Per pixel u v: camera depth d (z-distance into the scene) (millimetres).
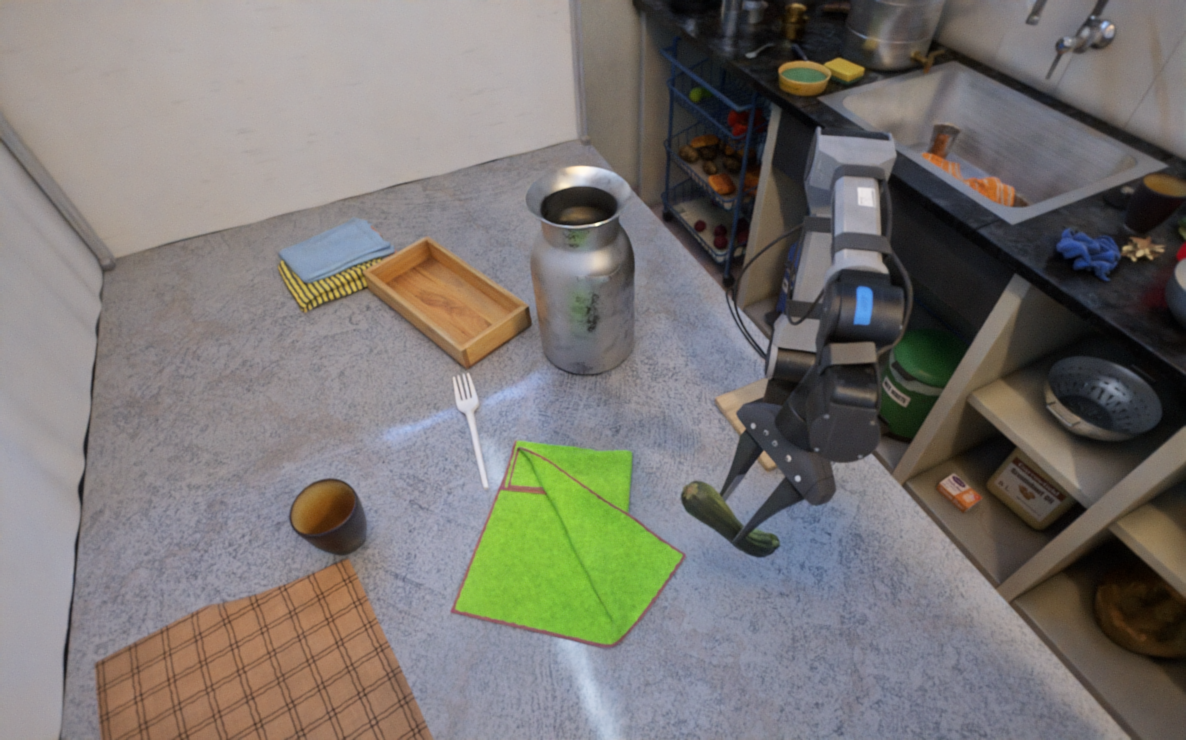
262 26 1135
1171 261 1162
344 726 712
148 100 1136
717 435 969
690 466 933
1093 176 1484
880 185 637
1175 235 1212
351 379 1060
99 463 958
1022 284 1219
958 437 1694
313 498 828
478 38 1312
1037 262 1168
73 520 882
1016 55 1640
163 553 858
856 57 1724
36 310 988
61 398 964
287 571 837
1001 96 1622
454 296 1177
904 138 1811
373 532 872
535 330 1129
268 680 746
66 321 1059
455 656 761
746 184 2201
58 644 771
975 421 1661
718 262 2343
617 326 988
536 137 1523
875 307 516
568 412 1004
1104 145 1444
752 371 1053
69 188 1176
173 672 755
